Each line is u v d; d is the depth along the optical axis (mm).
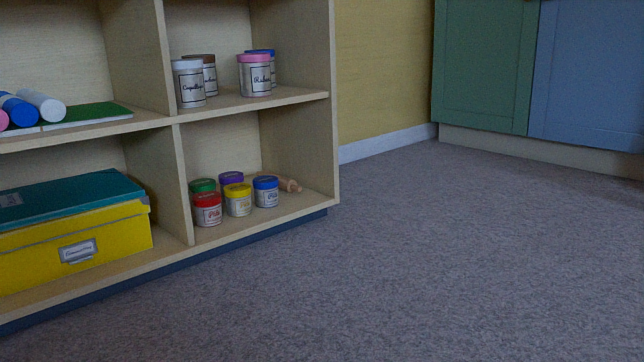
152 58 944
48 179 1134
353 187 1528
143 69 994
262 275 1021
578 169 1613
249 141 1479
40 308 853
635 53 1379
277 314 883
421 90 2003
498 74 1715
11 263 865
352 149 1794
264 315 882
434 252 1090
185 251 1019
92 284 905
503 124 1739
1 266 856
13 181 1088
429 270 1014
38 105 867
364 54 1743
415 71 1951
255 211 1214
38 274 899
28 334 855
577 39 1488
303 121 1307
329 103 1206
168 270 1036
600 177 1528
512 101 1699
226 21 1342
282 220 1178
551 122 1610
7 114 844
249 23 1390
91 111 967
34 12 1044
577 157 1614
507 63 1680
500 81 1716
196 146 1365
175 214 1049
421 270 1015
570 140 1570
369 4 1705
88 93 1150
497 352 762
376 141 1872
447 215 1287
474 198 1397
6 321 822
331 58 1166
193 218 1186
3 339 844
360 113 1796
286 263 1067
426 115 2063
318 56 1197
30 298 861
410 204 1372
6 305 842
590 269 993
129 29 1002
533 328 816
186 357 779
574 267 1003
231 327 851
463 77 1827
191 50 1294
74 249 930
